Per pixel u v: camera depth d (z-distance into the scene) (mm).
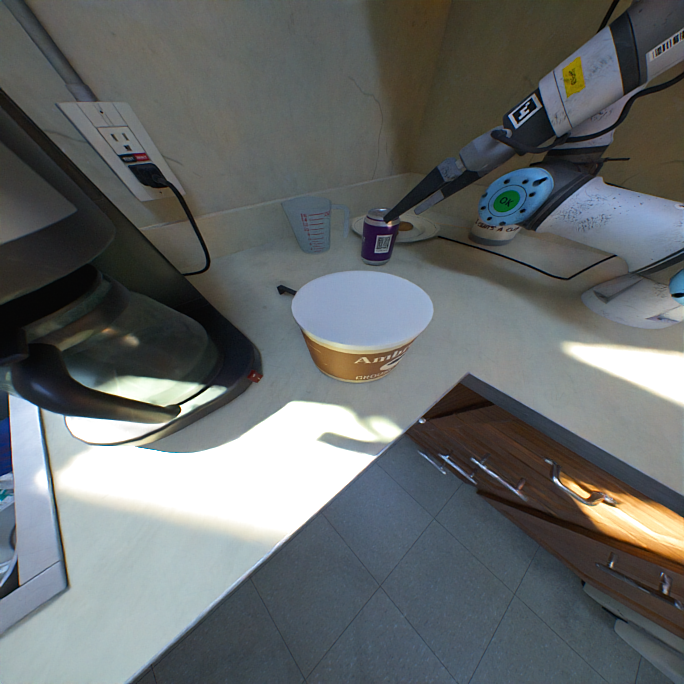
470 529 784
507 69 416
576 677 584
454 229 589
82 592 157
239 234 475
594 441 225
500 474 501
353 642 622
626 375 279
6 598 153
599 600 631
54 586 157
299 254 496
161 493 196
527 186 244
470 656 606
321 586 693
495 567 720
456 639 625
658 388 266
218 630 636
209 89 312
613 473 232
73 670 136
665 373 281
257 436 229
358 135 488
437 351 306
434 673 588
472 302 379
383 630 636
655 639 520
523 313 359
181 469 209
